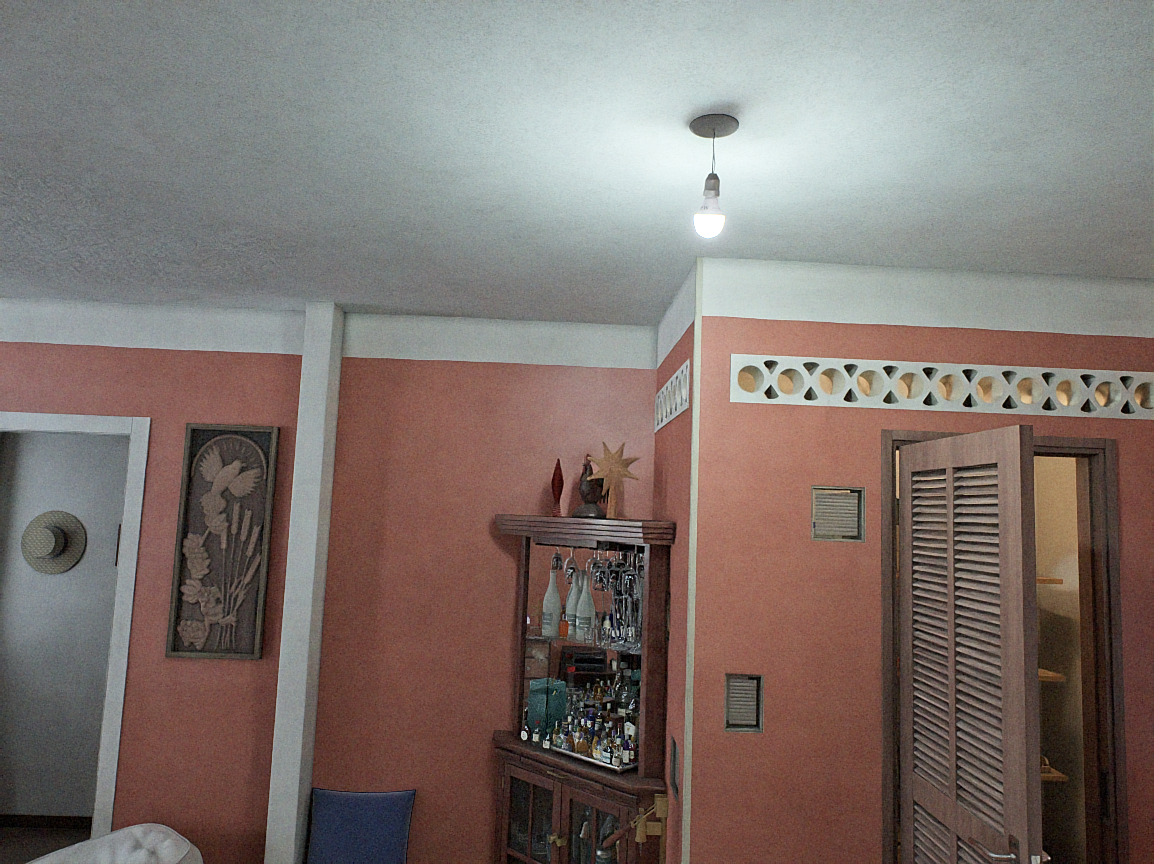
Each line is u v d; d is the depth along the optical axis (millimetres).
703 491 2632
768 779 2543
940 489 2403
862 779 2553
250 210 2439
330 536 3601
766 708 2566
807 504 2639
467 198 2278
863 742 2565
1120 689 2598
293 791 3300
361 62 1594
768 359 2682
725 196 2193
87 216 2548
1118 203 2139
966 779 2160
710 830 2521
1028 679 1909
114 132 1946
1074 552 3442
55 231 2708
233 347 3674
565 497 3653
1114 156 1871
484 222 2465
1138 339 2735
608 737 3217
